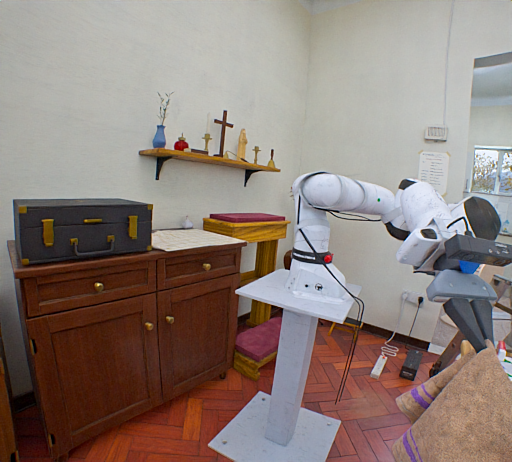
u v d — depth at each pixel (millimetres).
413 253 402
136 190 1288
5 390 616
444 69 1557
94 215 766
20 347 930
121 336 886
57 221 677
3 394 613
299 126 2280
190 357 1167
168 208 1454
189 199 1553
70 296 728
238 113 1715
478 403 265
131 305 896
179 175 1469
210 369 1277
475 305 331
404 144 1817
